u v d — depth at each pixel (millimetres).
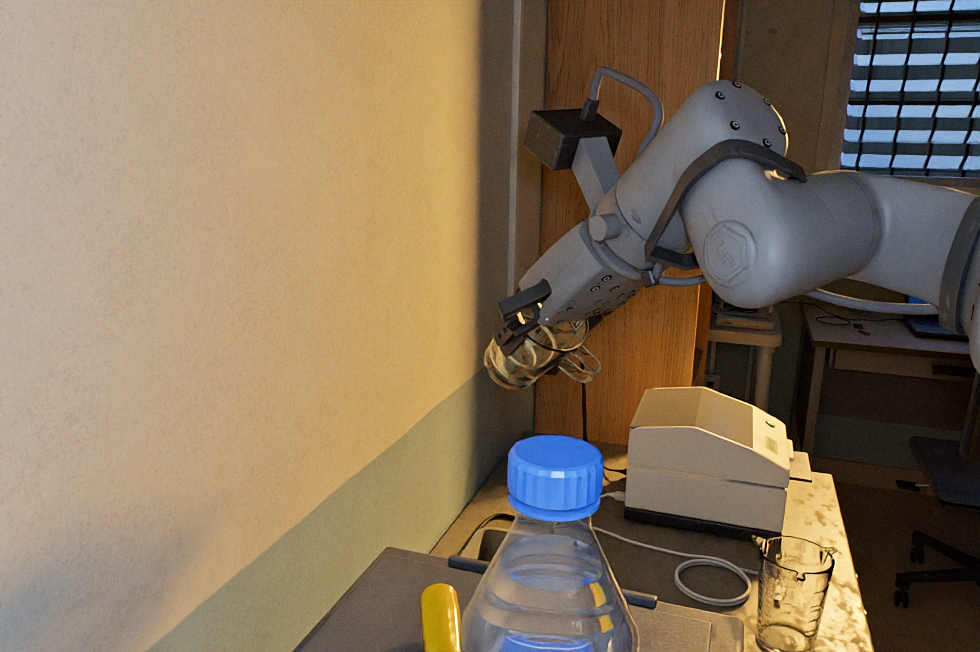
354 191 743
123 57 458
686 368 1399
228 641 615
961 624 2176
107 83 448
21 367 411
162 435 520
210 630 591
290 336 659
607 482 1242
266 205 608
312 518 725
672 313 1384
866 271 509
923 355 2271
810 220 445
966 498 2020
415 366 928
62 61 418
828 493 1216
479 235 1108
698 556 1012
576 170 611
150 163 486
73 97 427
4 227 394
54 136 417
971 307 423
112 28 448
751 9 2789
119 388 479
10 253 399
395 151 820
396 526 919
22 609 426
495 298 1211
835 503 1182
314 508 727
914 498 2945
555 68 1352
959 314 450
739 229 447
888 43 4244
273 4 592
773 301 455
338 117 701
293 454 682
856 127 4390
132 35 462
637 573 983
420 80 864
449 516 1099
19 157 399
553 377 1489
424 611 456
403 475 924
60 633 453
